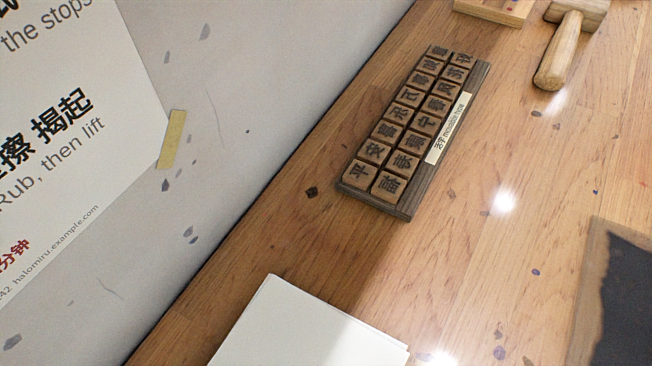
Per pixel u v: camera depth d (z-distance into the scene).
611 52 0.530
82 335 0.266
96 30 0.190
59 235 0.218
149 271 0.303
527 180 0.411
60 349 0.254
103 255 0.254
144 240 0.283
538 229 0.378
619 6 0.593
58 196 0.208
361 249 0.368
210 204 0.340
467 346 0.318
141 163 0.250
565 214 0.387
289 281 0.351
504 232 0.376
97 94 0.204
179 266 0.336
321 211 0.392
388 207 0.382
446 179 0.413
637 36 0.550
